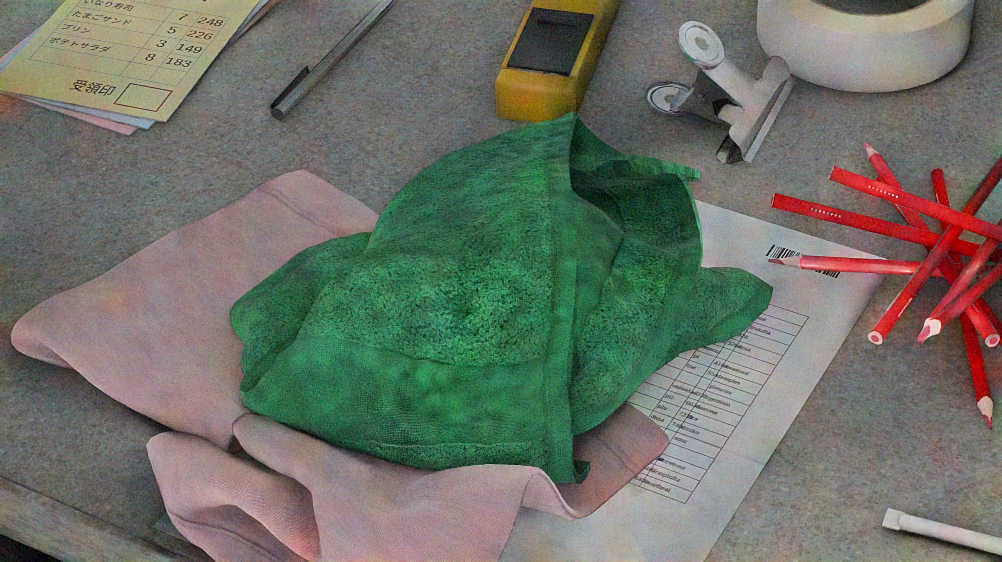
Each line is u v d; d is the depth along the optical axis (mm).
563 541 860
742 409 914
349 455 881
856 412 911
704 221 1012
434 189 979
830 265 973
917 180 1031
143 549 867
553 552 856
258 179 1050
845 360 936
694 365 936
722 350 943
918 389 921
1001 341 922
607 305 903
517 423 873
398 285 898
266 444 867
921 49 1074
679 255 946
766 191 1028
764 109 1061
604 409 886
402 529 820
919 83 1088
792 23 1082
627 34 1134
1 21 1166
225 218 1021
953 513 865
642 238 987
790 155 1049
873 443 897
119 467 902
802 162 1045
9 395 939
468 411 882
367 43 1137
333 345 881
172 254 999
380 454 877
